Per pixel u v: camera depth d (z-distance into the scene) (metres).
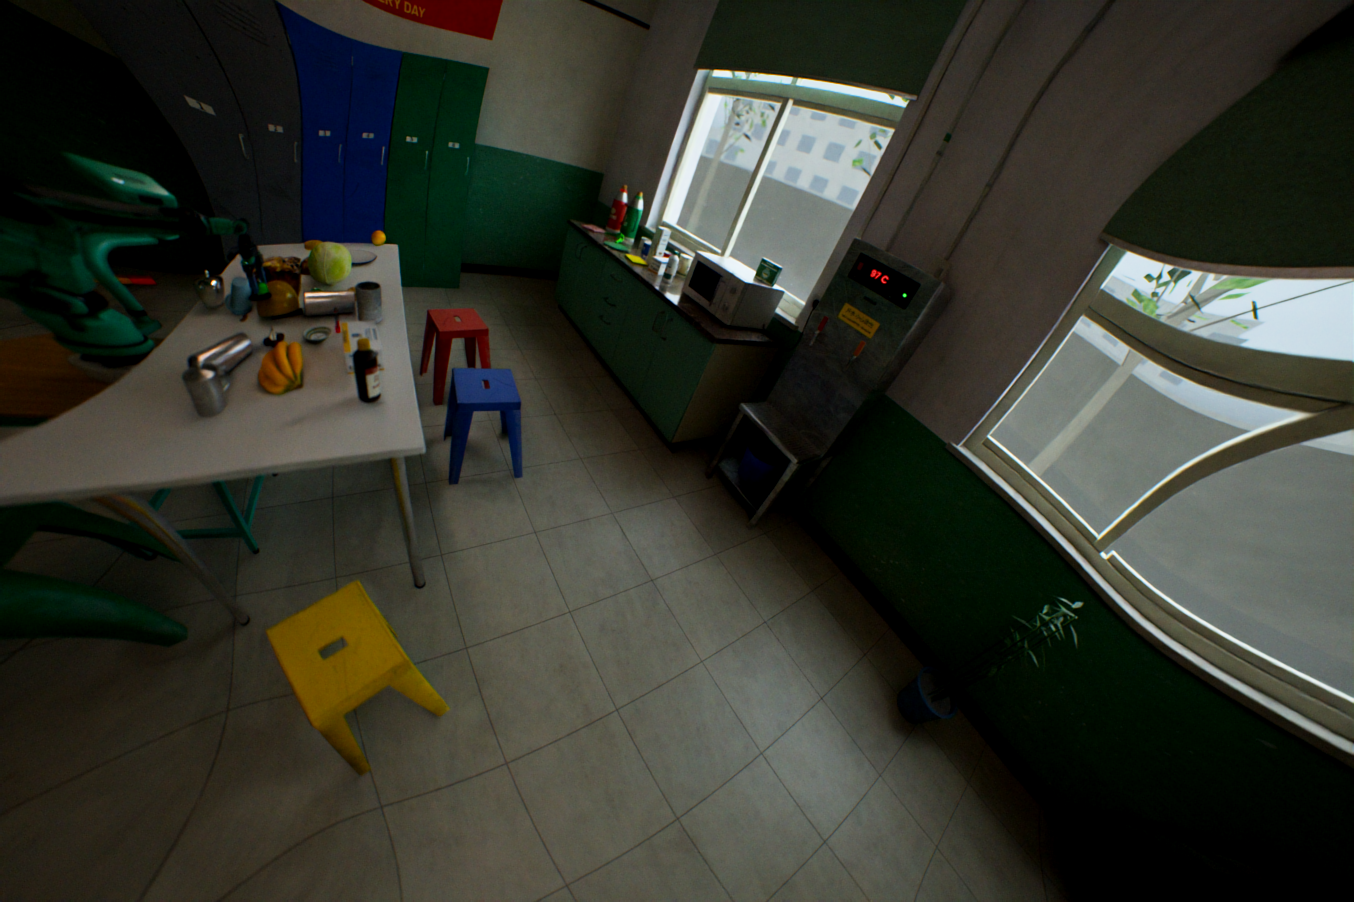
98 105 1.586
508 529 1.624
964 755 1.374
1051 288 1.178
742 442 2.622
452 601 1.306
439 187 2.592
